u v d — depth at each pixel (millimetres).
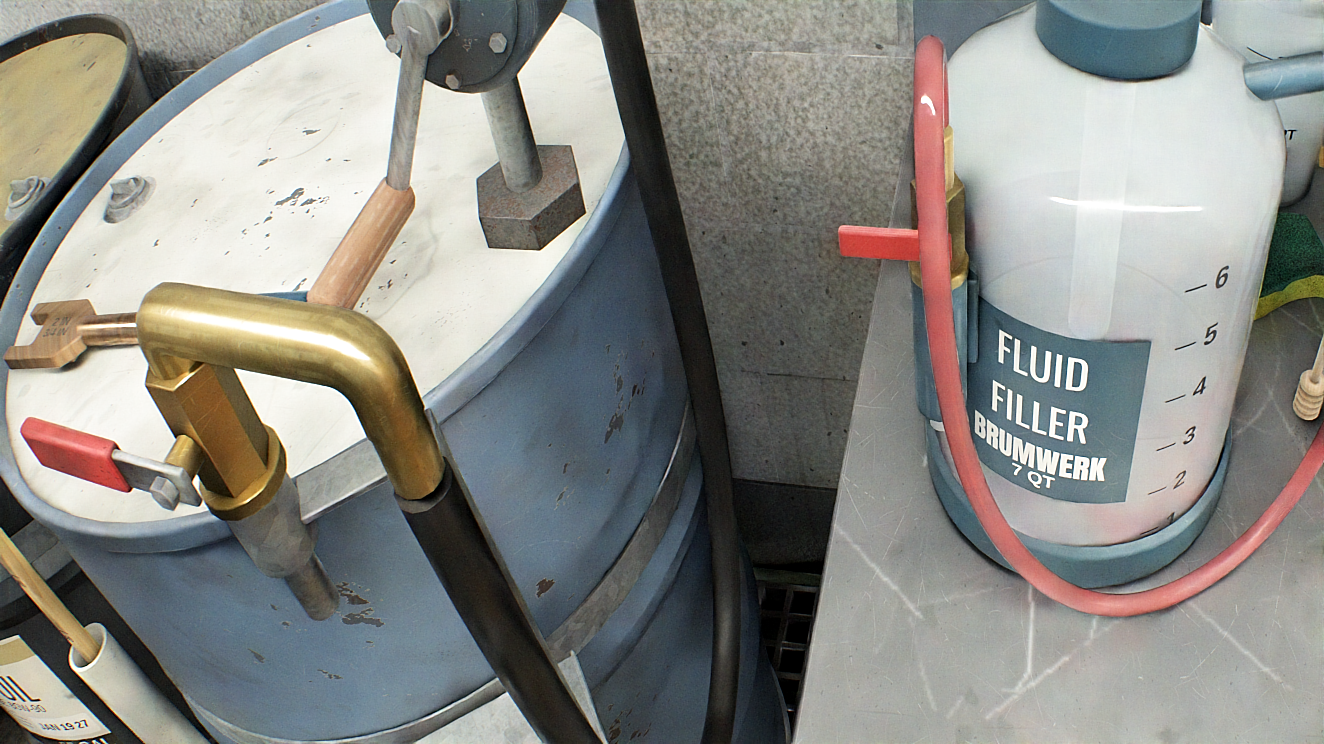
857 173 1055
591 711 645
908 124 1011
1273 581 598
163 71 1045
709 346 740
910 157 880
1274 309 753
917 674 564
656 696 828
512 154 610
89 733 860
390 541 541
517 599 479
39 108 814
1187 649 570
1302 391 672
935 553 617
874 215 1088
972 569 609
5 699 804
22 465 503
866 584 603
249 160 715
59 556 749
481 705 653
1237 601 590
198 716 665
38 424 307
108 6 984
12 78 871
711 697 785
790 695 1510
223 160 718
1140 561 586
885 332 741
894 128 1015
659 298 751
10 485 467
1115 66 449
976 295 495
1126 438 520
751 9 946
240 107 772
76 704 830
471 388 538
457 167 692
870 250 454
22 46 910
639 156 613
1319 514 629
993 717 546
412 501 333
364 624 560
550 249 629
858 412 692
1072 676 561
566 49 795
